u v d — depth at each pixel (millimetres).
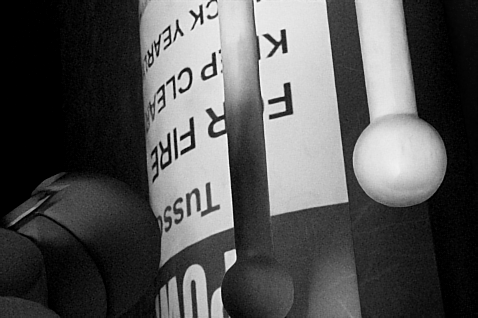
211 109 455
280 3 452
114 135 1416
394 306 410
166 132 473
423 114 414
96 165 1501
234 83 249
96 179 169
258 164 243
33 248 155
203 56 463
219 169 446
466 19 455
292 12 450
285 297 233
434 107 413
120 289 163
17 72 2298
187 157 459
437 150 182
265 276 232
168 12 484
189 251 449
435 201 405
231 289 233
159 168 477
